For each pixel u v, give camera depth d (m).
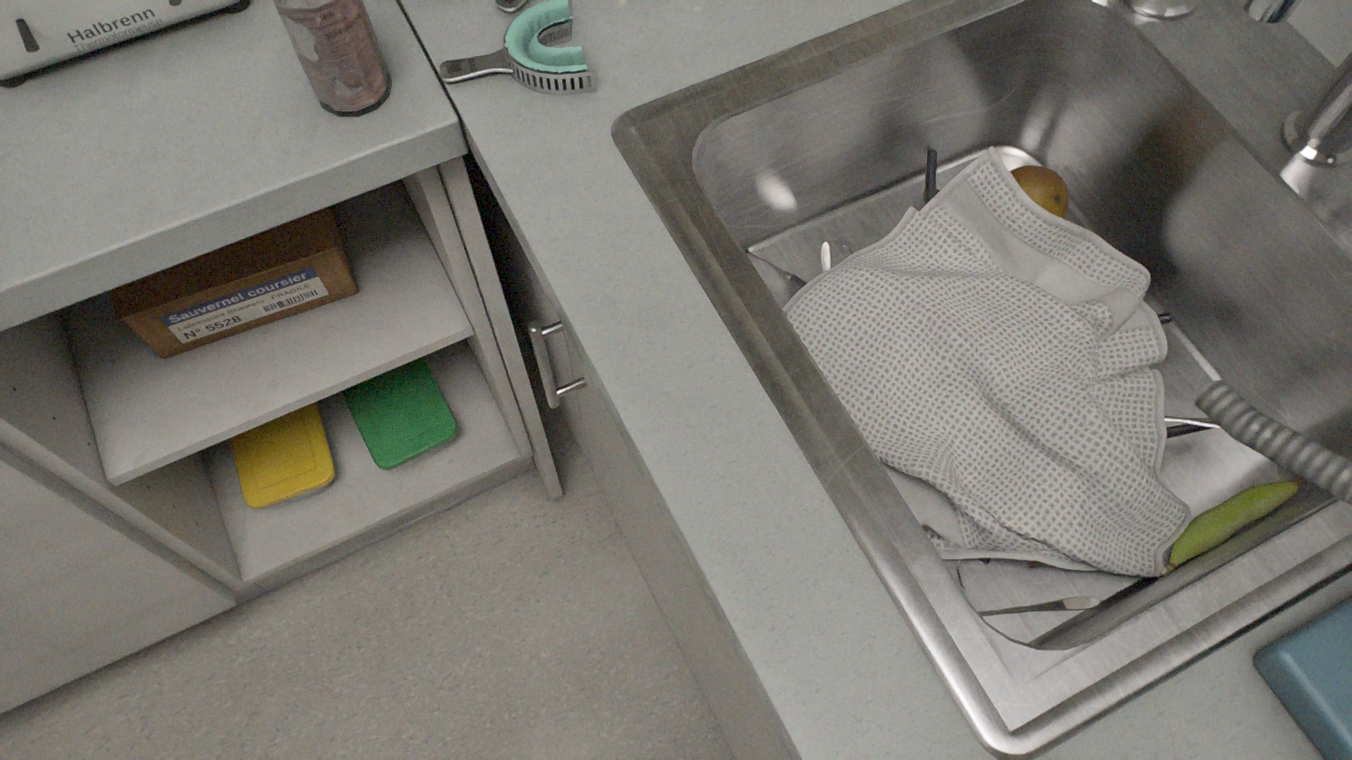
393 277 1.131
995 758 0.537
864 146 0.848
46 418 0.946
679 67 0.757
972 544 0.749
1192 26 0.777
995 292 0.814
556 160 0.717
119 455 1.032
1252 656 0.562
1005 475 0.763
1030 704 0.547
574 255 0.680
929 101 0.840
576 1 0.788
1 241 0.683
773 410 0.629
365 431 1.369
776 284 0.871
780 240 0.891
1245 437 0.604
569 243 0.685
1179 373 0.834
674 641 1.463
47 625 1.140
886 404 0.792
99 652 1.256
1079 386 0.729
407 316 1.108
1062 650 0.561
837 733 0.542
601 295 0.666
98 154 0.717
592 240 0.686
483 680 1.437
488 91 0.745
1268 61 0.761
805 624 0.569
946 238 0.855
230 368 1.078
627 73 0.754
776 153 0.797
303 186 0.716
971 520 0.749
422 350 1.096
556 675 1.440
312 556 1.470
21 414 0.896
